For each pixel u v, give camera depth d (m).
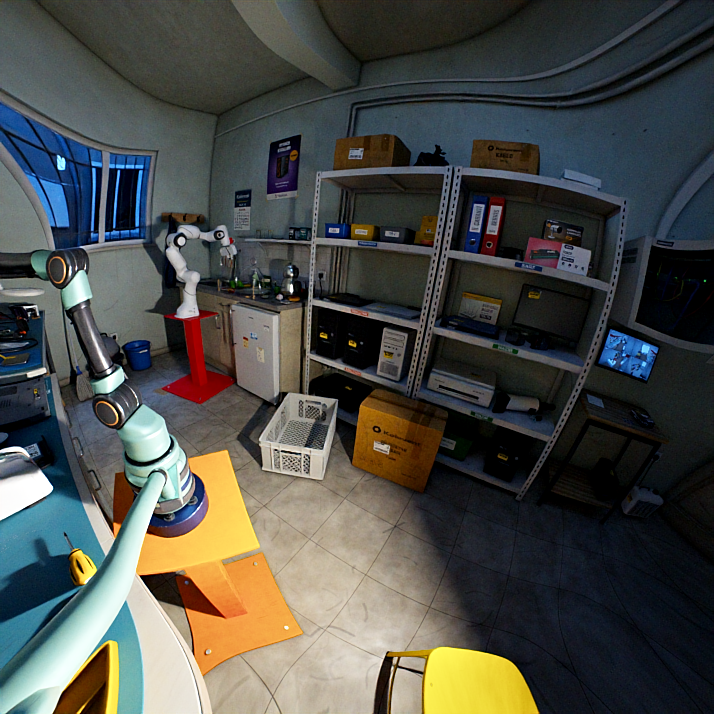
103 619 0.086
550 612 0.789
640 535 1.092
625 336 1.215
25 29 1.314
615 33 0.896
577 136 1.050
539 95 1.042
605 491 1.250
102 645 0.204
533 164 1.031
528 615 0.800
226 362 2.573
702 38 0.833
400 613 0.901
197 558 0.429
